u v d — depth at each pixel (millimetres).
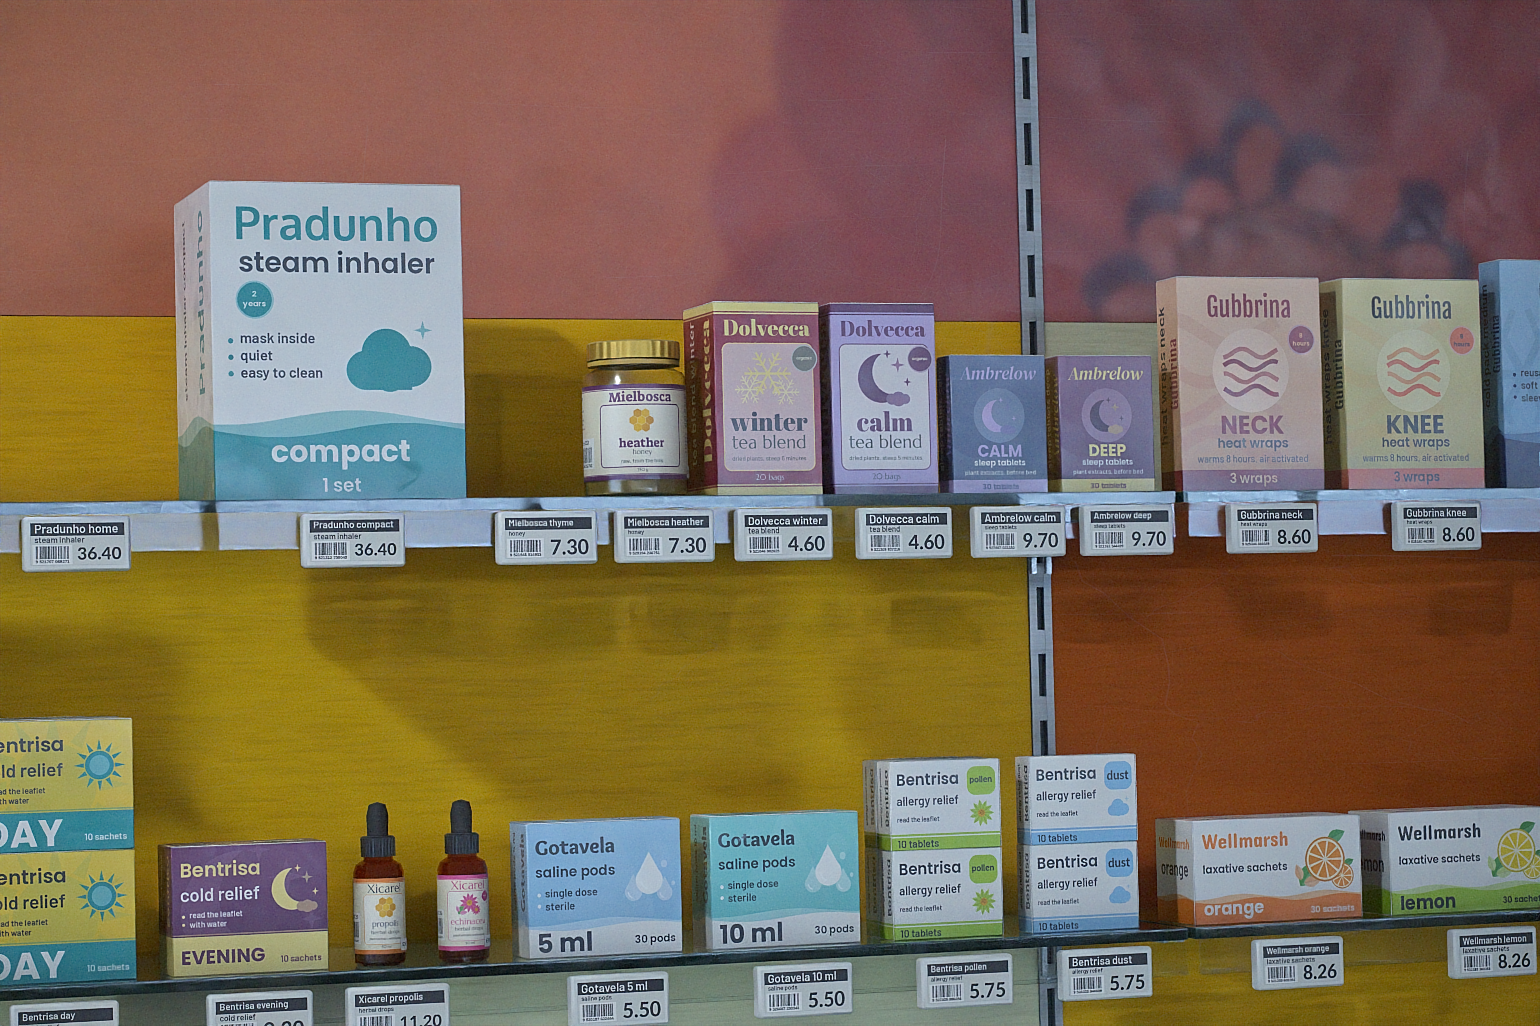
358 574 2663
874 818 2565
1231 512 2594
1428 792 2930
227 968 2388
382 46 2686
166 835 2611
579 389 2722
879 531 2508
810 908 2518
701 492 2538
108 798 2368
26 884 2349
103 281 2614
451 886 2439
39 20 2608
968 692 2809
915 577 2799
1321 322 2692
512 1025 2685
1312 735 2899
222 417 2402
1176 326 2623
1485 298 2725
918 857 2542
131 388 2617
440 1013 2397
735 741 2748
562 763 2705
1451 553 2945
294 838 2640
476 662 2688
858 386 2545
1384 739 2919
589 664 2715
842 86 2798
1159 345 2650
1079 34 2862
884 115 2808
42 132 2605
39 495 2593
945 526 2523
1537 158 2986
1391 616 2926
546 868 2458
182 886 2380
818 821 2522
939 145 2821
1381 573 2925
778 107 2781
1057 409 2594
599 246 2731
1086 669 2841
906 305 2558
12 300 2593
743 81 2773
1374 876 2676
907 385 2556
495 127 2710
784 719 2761
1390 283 2675
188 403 2483
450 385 2451
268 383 2413
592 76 2735
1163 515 2575
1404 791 2923
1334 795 2903
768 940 2507
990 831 2559
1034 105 2846
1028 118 2844
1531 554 2968
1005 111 2839
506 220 2710
